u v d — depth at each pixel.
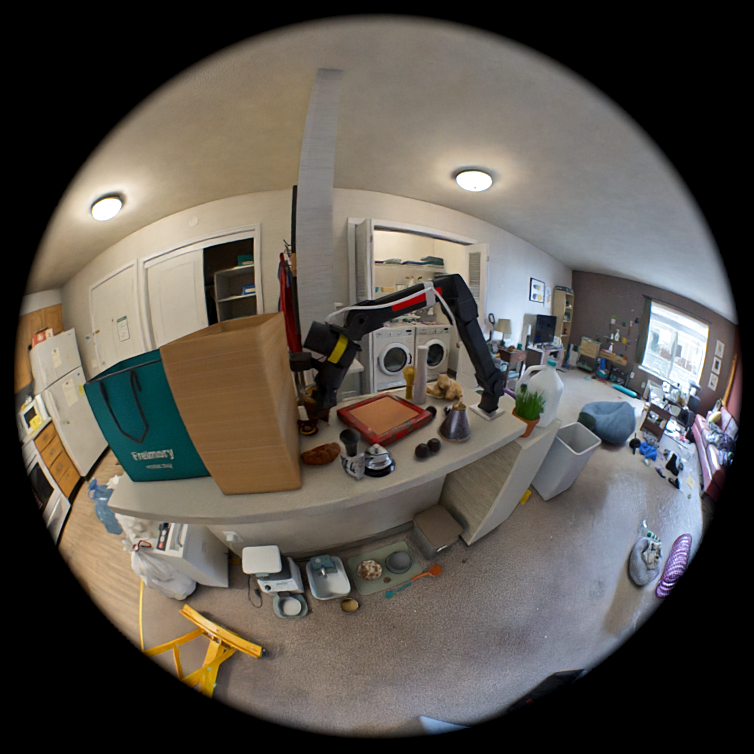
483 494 0.786
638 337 2.066
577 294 3.453
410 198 1.787
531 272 2.816
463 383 2.868
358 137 0.761
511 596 0.523
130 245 0.802
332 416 0.652
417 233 2.028
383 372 2.777
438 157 0.962
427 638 0.413
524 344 2.906
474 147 0.743
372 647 0.382
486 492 0.768
